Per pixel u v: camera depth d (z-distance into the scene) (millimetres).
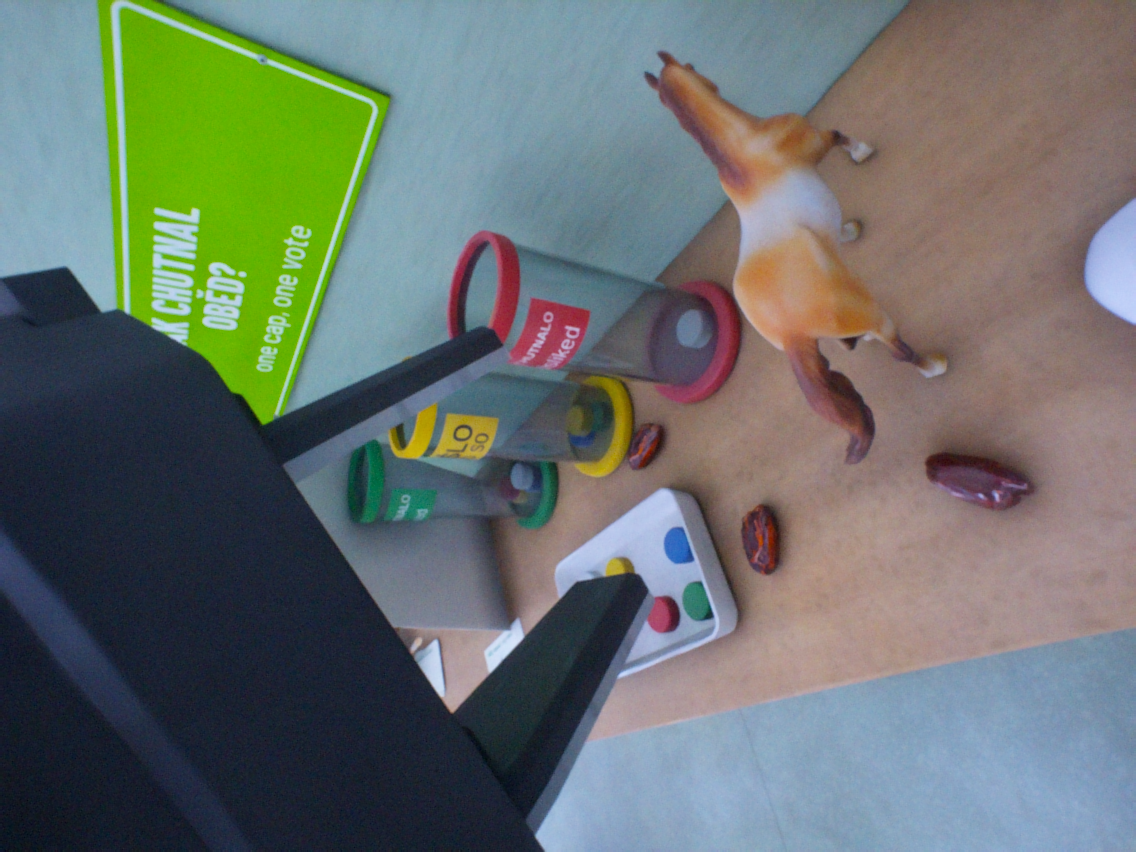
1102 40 289
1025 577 295
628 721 528
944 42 348
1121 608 266
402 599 603
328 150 364
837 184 397
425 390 101
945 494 327
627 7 335
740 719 1391
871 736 1138
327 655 64
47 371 58
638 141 414
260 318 475
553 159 411
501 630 699
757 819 1334
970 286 325
